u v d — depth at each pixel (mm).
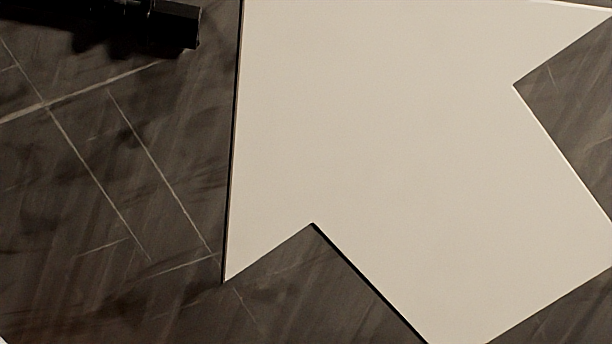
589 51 299
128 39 283
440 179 316
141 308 334
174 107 295
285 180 311
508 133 310
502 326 352
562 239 334
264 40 285
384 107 301
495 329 352
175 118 297
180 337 342
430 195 319
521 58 297
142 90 291
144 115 296
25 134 295
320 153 307
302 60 290
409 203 320
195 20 271
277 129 301
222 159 306
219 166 308
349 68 293
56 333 335
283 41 286
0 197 306
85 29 280
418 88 298
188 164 306
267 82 292
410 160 312
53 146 298
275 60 289
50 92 289
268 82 292
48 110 292
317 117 300
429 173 315
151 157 304
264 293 335
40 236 314
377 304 343
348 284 337
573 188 324
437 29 289
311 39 287
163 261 324
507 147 313
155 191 310
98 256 321
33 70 285
